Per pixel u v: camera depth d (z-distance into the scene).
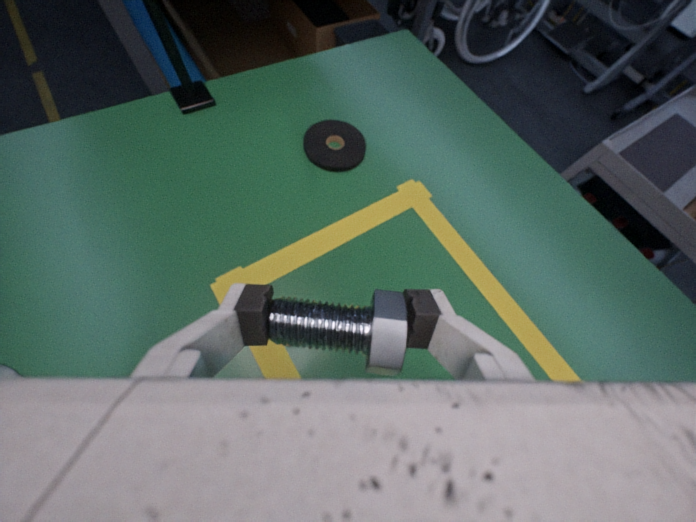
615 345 0.391
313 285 0.371
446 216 0.443
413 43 0.622
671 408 0.057
